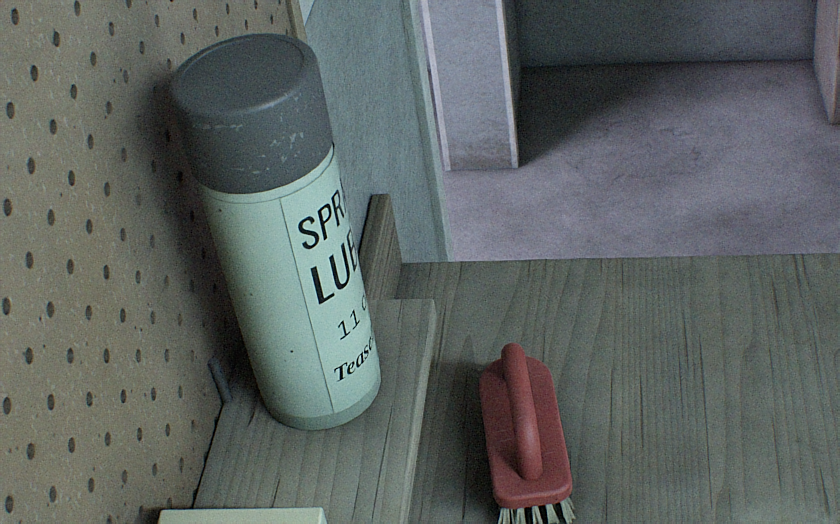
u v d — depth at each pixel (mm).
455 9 2566
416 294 1220
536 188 2767
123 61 533
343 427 635
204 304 638
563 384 1102
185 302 610
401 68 1395
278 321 583
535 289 1202
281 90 510
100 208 509
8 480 421
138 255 550
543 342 1145
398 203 1359
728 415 1046
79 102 488
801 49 3016
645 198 2689
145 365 555
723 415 1047
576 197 2723
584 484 1012
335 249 571
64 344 471
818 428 1019
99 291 506
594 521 982
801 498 967
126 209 537
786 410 1040
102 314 509
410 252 1429
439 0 2555
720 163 2750
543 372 1041
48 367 457
